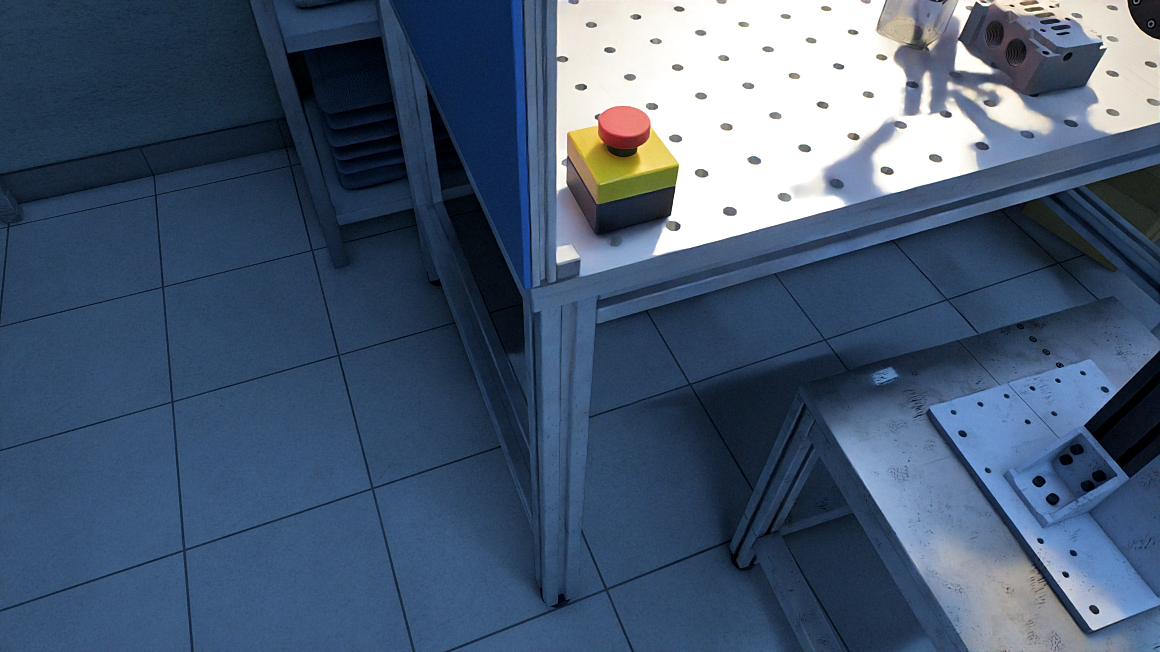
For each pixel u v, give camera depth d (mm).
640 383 1434
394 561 1206
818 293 1588
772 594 1187
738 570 1210
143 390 1398
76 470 1293
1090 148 715
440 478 1299
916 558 735
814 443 868
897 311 1562
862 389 859
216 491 1275
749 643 1139
